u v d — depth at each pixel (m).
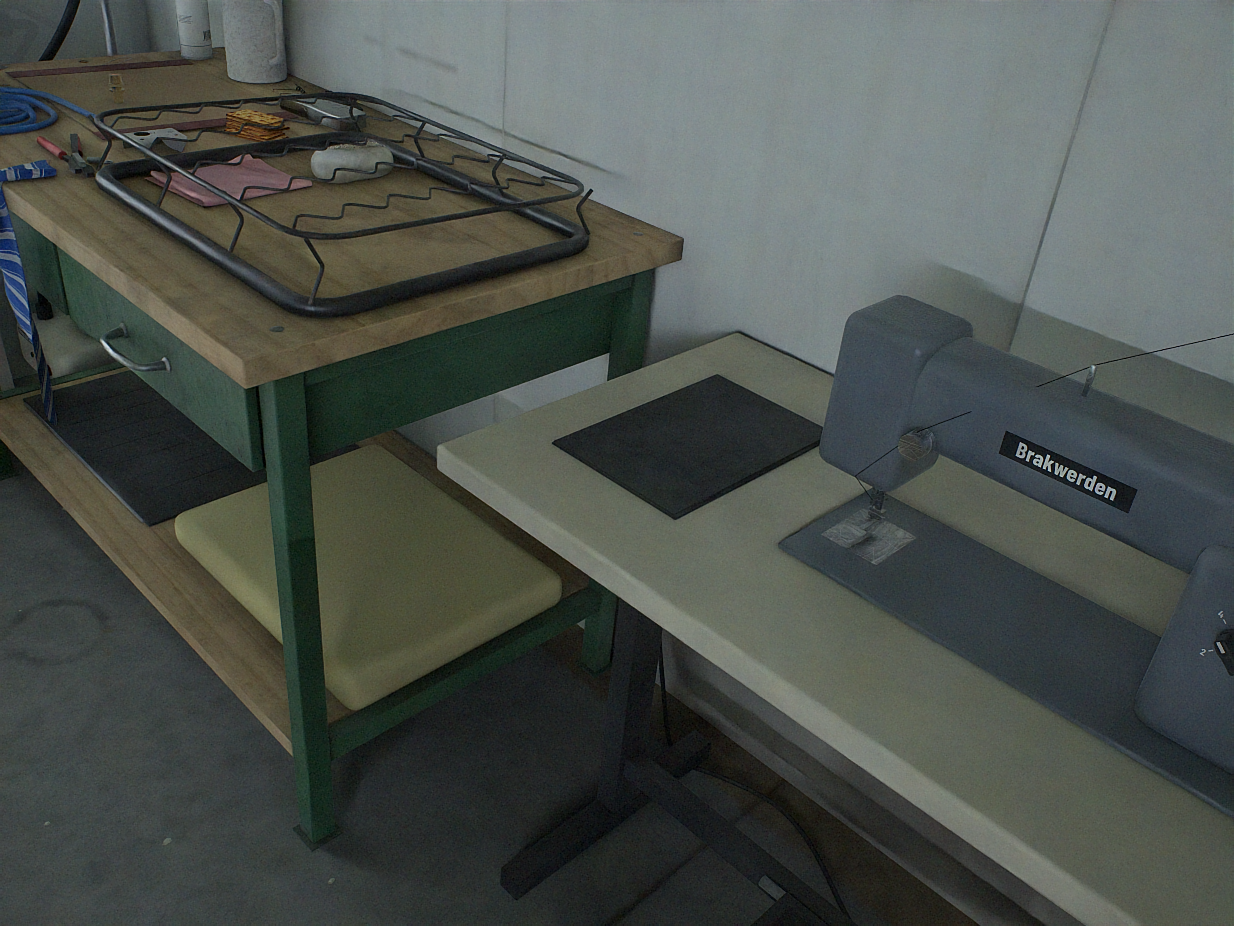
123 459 2.192
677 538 1.149
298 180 1.692
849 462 1.098
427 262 1.474
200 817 1.709
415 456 2.310
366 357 1.354
